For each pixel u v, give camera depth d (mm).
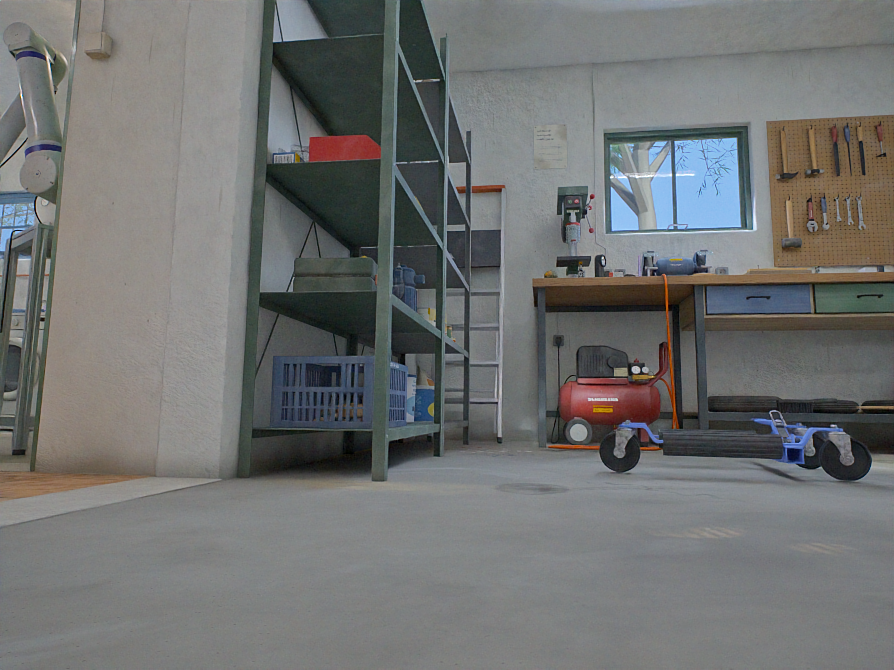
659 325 3749
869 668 449
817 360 3597
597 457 2507
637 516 1094
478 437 3816
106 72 1832
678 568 731
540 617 551
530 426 3779
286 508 1134
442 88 2652
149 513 1064
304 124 2122
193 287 1643
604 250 3855
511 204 3979
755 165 3793
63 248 1776
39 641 481
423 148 2493
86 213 1779
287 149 1978
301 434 2075
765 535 937
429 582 659
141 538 861
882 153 3634
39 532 894
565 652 472
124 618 536
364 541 859
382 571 701
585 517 1077
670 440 1821
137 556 758
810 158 3727
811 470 2040
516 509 1155
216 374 1602
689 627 530
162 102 1791
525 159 4005
